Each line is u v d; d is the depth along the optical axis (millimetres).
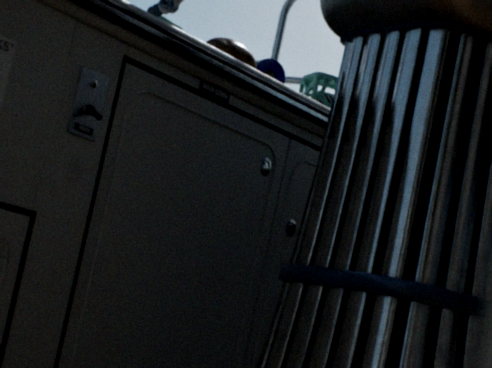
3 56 1678
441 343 1600
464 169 1650
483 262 1651
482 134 1659
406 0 1660
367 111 1736
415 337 1585
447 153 1632
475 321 1635
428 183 1646
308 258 1746
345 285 1644
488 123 1665
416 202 1616
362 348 1624
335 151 1763
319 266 1713
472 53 1655
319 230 1752
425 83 1649
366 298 1625
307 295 1717
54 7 1747
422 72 1654
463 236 1634
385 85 1701
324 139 1806
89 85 1820
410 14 1669
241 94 2118
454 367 1608
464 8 1623
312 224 1758
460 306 1616
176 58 1963
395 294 1586
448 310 1611
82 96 1811
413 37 1679
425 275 1602
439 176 1625
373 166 1690
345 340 1620
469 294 1648
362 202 1678
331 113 1810
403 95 1666
